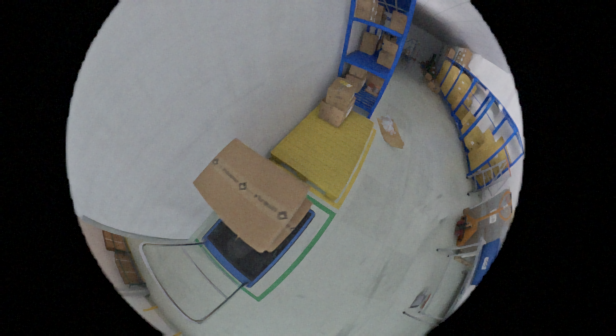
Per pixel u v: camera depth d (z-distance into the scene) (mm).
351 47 1634
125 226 203
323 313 523
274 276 793
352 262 848
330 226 1065
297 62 924
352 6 784
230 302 548
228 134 782
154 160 391
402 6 711
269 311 541
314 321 458
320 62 1198
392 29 797
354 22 1194
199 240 904
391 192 1211
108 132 127
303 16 623
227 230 860
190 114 488
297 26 660
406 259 740
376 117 1861
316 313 529
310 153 1330
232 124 768
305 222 929
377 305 467
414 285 474
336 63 1533
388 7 1129
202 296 505
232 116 734
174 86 349
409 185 1236
